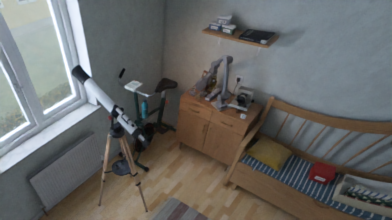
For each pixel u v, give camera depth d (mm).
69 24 1883
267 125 2565
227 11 2110
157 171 2995
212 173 2939
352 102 2000
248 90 2307
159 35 2604
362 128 2024
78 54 2080
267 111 2394
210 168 2990
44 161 2276
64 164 2390
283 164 2351
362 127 2020
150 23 2393
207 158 3097
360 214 1979
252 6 1994
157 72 2959
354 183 2163
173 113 3381
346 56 1881
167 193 2780
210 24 2138
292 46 1982
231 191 2763
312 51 1939
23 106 1990
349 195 2055
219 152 2741
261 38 1937
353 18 1800
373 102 1960
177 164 3054
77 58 2119
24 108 2007
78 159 2522
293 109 2216
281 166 2271
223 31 2101
